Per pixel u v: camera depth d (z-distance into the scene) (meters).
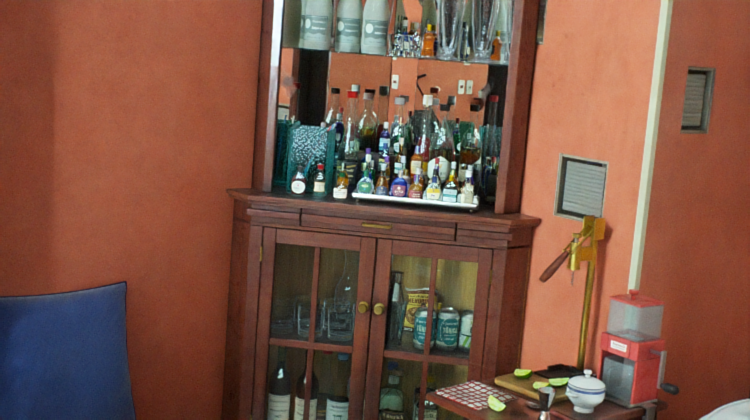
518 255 3.299
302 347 3.380
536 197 3.315
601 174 3.136
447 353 3.376
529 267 3.348
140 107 3.170
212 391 3.491
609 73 3.083
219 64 3.306
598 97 3.116
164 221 3.281
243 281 3.382
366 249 3.311
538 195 3.308
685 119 3.081
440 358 3.336
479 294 3.293
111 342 3.097
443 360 3.336
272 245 3.342
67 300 3.040
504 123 3.268
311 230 3.322
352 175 3.427
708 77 3.114
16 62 2.926
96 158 3.113
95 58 3.061
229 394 3.471
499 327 3.302
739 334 3.412
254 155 3.418
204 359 3.452
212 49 3.283
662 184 3.042
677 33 2.970
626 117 3.043
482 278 3.285
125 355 3.137
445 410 3.641
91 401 3.027
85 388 3.017
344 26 3.393
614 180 3.083
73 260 3.123
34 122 2.984
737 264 3.339
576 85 3.177
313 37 3.345
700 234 3.194
